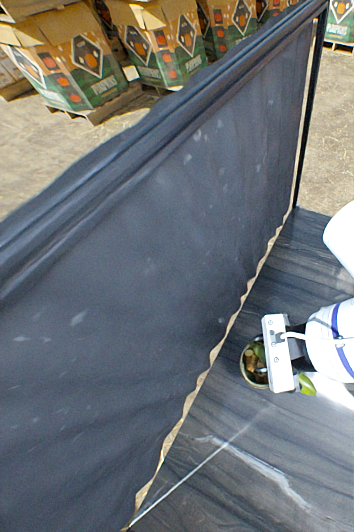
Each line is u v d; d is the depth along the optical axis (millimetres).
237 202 395
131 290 222
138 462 417
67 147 2507
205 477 485
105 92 2710
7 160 2401
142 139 151
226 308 581
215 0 2837
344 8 3358
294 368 277
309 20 337
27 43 2069
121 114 2867
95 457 271
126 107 2961
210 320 475
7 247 106
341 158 2320
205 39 3280
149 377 325
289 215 874
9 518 186
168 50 2613
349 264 288
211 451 508
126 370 258
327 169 2232
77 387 207
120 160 140
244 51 232
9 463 175
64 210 120
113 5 2353
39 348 157
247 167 388
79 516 289
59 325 172
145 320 268
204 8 2947
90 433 255
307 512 455
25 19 1924
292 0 3489
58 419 199
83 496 289
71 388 201
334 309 210
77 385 205
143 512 459
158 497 471
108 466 309
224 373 590
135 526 449
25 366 151
